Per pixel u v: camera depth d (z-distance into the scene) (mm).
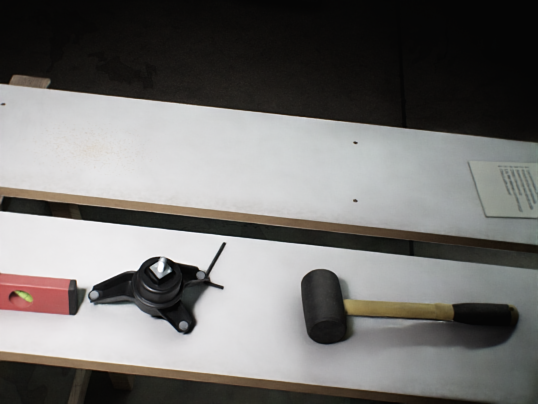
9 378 2347
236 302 1550
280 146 1847
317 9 3703
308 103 3260
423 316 1533
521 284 1633
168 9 3615
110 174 1748
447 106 3314
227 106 3211
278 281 1591
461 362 1499
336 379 1455
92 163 1766
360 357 1489
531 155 1891
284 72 3380
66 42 3402
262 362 1466
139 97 3206
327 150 1850
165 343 1477
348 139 1880
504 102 3360
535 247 1711
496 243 1711
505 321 1546
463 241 1713
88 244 1616
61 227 1640
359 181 1792
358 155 1847
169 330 1497
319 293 1499
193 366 1450
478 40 3638
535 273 1655
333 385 1446
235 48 3463
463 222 1733
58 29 3457
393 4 3777
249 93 3274
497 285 1626
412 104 3306
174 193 1725
